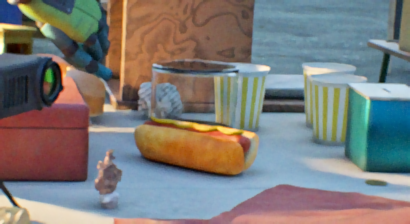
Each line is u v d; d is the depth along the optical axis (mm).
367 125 1339
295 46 9201
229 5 1683
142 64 1674
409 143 1347
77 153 1226
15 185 1206
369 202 1180
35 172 1221
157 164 1337
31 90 1018
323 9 12979
